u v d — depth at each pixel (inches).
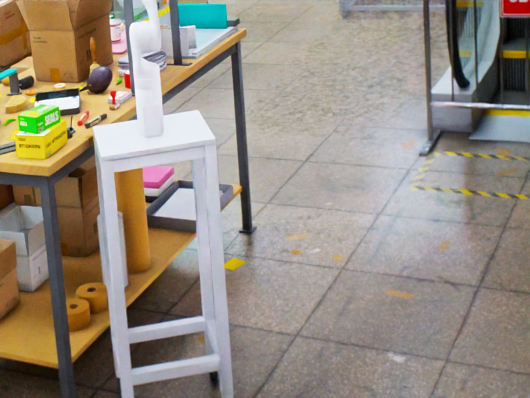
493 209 206.70
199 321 161.17
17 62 253.86
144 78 147.15
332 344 168.36
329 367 162.33
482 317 170.13
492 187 216.37
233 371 164.74
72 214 187.59
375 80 292.45
